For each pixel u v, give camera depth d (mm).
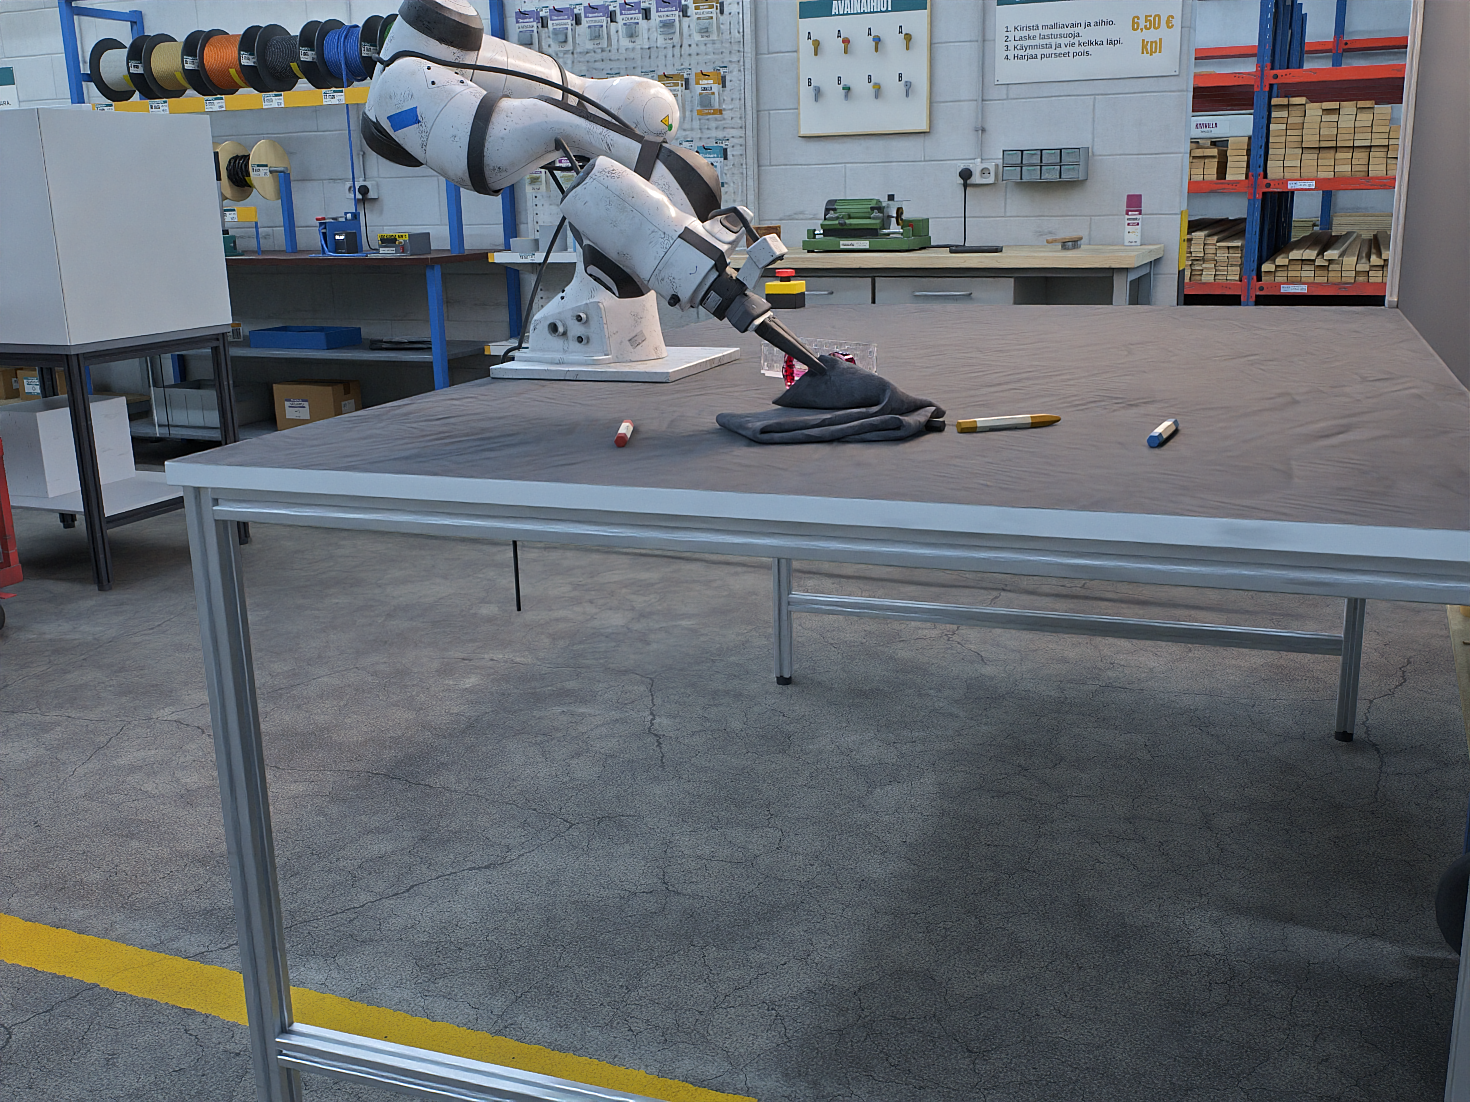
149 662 3620
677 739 3029
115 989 2124
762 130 5375
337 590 4235
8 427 4496
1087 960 2136
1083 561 1166
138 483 4697
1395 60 18733
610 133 1618
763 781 2805
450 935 2254
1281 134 11623
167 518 5246
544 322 2070
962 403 1694
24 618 4031
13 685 3474
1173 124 4799
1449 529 1050
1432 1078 1839
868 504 1200
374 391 6379
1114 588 4052
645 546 1294
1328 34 18970
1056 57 4892
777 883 2395
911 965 2134
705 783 2802
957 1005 2028
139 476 4815
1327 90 13280
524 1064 1917
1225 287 12023
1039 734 3006
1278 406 1614
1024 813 2634
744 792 2756
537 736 3065
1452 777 2742
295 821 2679
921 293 4619
